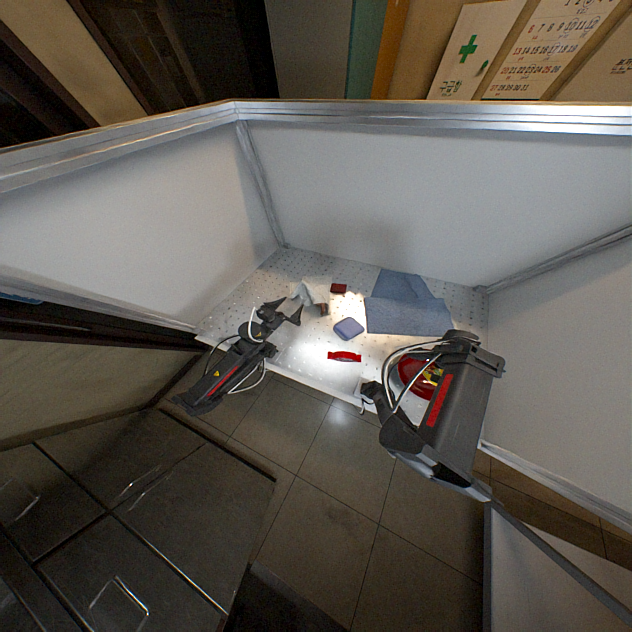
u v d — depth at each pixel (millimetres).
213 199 576
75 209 344
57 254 351
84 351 753
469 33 851
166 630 408
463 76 964
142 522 580
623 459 304
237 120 504
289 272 953
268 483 938
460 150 422
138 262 477
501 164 420
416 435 218
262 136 546
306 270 958
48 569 426
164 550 536
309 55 750
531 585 689
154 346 1035
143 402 1187
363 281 899
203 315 791
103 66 468
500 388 557
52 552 463
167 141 390
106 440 817
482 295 825
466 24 834
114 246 419
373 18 715
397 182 536
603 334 404
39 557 439
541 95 983
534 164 401
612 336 389
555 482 343
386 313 776
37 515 505
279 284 914
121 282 465
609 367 371
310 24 679
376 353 685
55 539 475
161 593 456
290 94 887
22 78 426
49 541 468
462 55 909
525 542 748
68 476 632
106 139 317
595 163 370
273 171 645
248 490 850
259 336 423
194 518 649
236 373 503
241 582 840
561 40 834
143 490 674
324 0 623
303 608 794
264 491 880
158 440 934
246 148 578
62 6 392
